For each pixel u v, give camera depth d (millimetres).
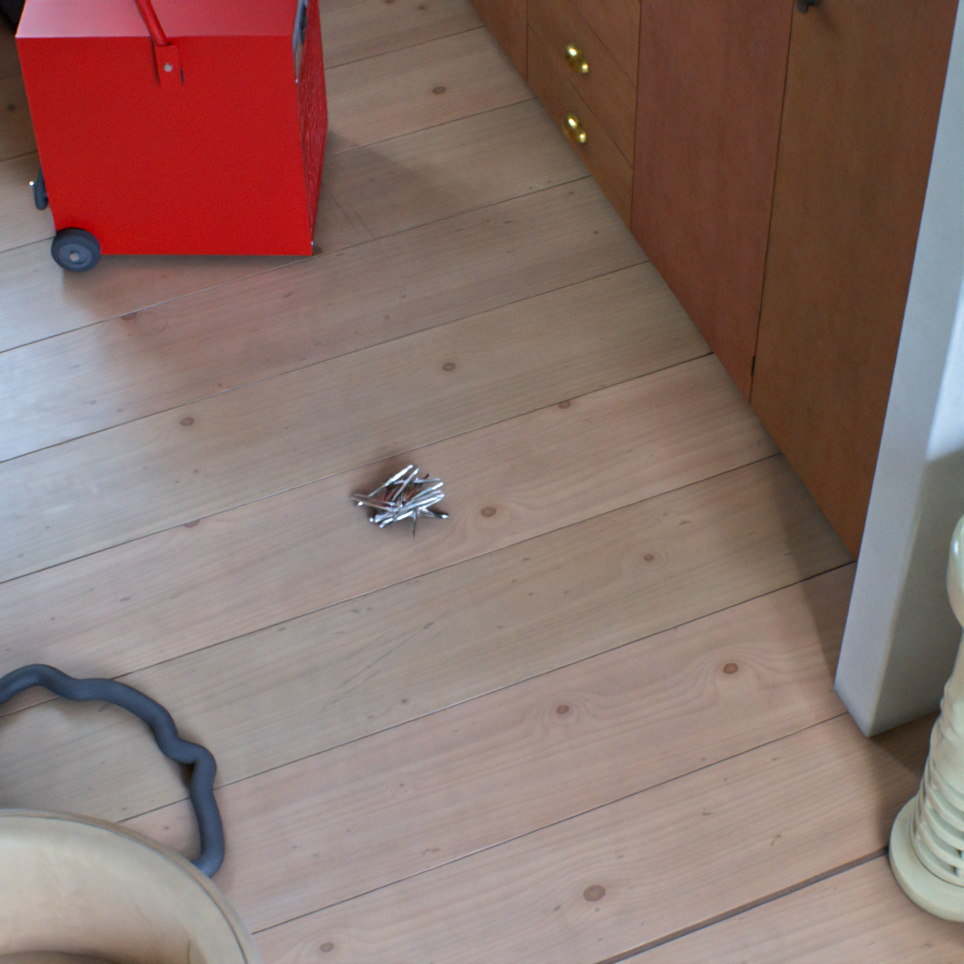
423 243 4354
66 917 2781
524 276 4288
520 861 3428
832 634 3708
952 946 3311
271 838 3461
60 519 3899
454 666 3678
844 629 3715
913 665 3450
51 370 4142
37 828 2697
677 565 3812
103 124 4057
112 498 3930
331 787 3523
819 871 3405
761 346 3816
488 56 4743
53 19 3932
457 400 4074
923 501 3103
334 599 3774
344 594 3781
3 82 4719
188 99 4005
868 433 3504
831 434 3647
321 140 4456
